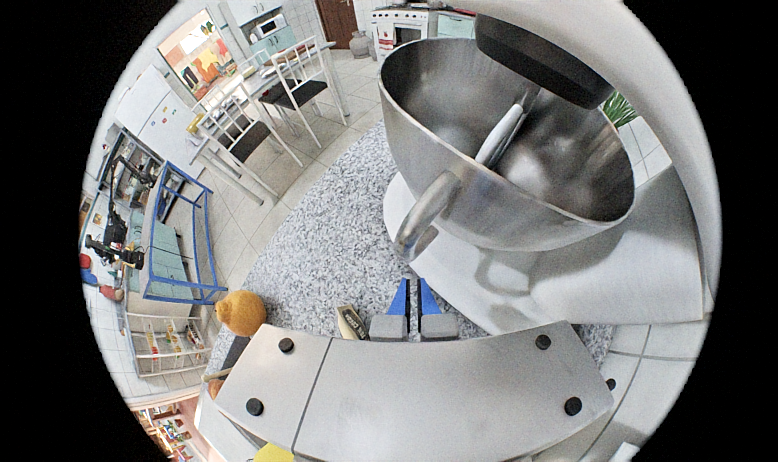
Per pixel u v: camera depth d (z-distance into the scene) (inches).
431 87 6.08
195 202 49.89
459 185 2.72
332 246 9.79
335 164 11.45
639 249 2.06
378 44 58.69
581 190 4.66
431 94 6.35
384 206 9.23
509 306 7.07
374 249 9.64
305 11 53.40
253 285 9.29
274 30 46.40
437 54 4.69
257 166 56.66
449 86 6.27
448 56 4.88
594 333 5.85
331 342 2.15
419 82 5.57
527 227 2.65
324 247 9.80
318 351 1.99
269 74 28.07
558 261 5.89
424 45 4.14
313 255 9.69
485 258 7.79
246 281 9.37
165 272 29.61
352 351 2.03
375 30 51.14
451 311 8.52
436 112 7.21
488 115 7.38
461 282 7.55
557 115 5.02
